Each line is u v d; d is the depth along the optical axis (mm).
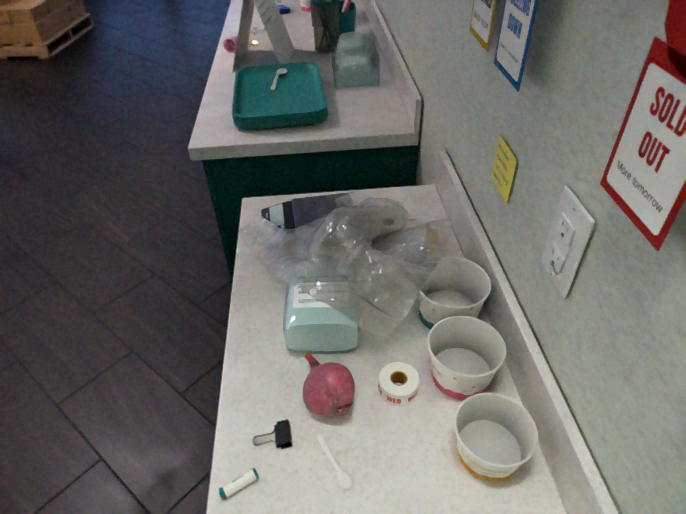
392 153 1360
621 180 431
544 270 653
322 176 1390
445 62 1039
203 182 2825
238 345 802
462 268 832
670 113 367
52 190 2813
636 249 460
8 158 3100
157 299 2146
